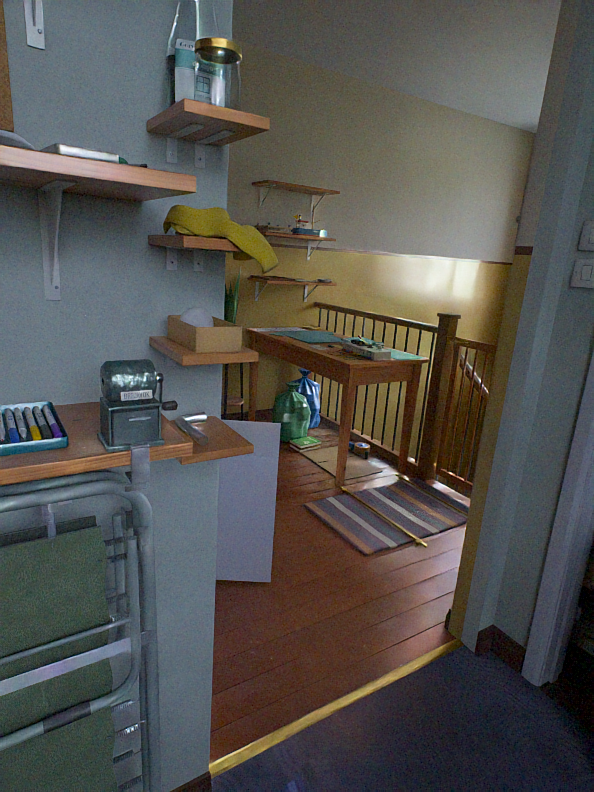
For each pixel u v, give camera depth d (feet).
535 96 12.747
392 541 7.953
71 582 2.520
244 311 12.291
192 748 3.883
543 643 5.338
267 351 11.754
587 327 4.718
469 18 9.001
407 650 5.809
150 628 2.765
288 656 5.596
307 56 11.173
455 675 5.513
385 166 13.400
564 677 5.588
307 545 7.742
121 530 2.849
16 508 2.309
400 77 12.036
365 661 5.606
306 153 12.090
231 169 11.224
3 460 2.002
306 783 4.290
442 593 6.853
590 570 5.423
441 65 11.160
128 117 2.542
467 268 16.090
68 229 2.527
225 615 6.147
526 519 5.422
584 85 4.334
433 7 8.701
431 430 10.113
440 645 5.924
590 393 4.695
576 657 5.572
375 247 13.919
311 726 4.798
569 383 4.903
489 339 17.611
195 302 2.974
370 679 5.374
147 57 2.520
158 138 2.640
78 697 2.634
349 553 7.613
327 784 4.295
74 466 2.063
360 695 5.160
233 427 7.207
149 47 2.514
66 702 2.603
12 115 2.275
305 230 11.949
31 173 1.822
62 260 2.548
